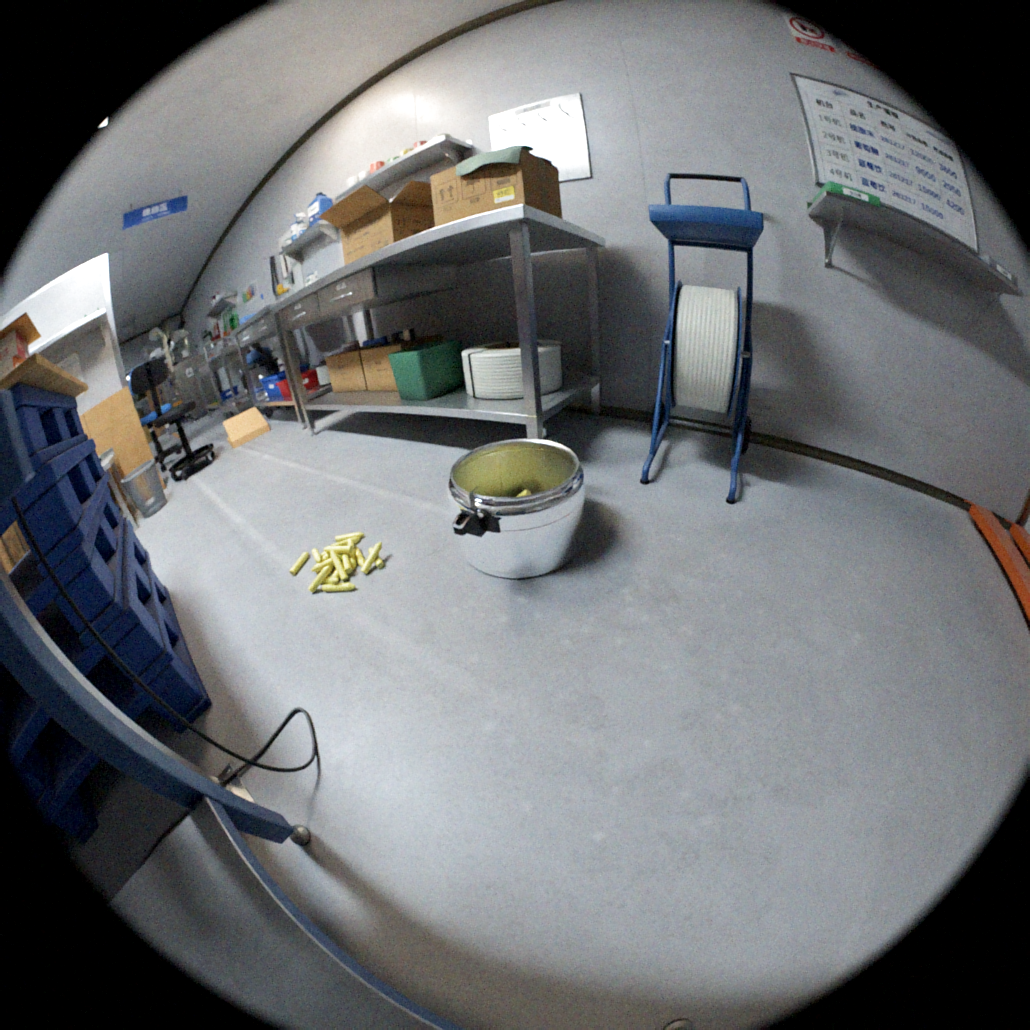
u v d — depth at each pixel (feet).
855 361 2.771
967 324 1.281
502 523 2.172
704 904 0.653
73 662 0.625
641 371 4.534
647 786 1.208
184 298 11.930
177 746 1.166
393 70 2.504
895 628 1.468
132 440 4.168
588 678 1.751
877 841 0.489
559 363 3.903
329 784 1.238
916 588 1.653
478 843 1.052
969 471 2.061
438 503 3.376
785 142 1.613
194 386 12.377
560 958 0.555
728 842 0.874
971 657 0.910
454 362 4.395
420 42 1.838
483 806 1.206
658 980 0.371
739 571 2.255
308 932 0.300
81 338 2.314
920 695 0.996
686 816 1.041
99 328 2.664
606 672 1.769
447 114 3.112
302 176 4.823
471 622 2.149
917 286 1.640
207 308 11.033
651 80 1.793
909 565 1.869
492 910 0.774
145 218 2.734
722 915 0.575
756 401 3.867
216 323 10.981
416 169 3.924
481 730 1.543
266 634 2.062
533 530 2.210
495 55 2.070
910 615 1.490
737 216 1.747
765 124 1.574
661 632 1.940
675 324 2.629
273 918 0.288
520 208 2.111
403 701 1.688
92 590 0.814
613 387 4.885
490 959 0.560
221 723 1.408
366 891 0.792
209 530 3.377
